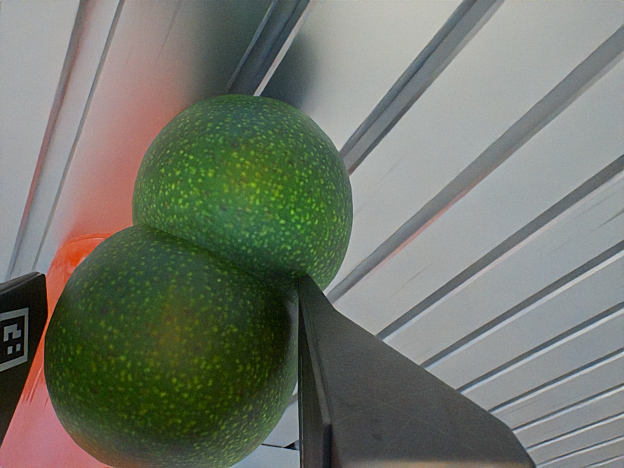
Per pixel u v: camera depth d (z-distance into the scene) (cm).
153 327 10.6
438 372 35.1
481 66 17.3
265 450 45.0
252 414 11.4
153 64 17.0
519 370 35.1
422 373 7.5
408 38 16.5
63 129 20.4
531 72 17.5
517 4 15.7
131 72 17.2
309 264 12.8
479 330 31.8
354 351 8.3
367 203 22.2
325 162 13.4
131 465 11.4
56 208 22.0
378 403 6.6
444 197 22.9
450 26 17.5
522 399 39.1
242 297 11.7
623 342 32.4
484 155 21.5
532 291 27.8
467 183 21.9
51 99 17.9
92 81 18.8
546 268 26.2
